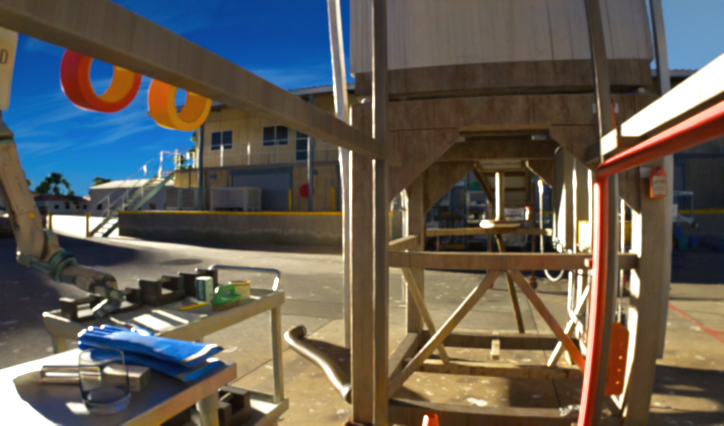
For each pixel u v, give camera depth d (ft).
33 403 1.764
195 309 5.208
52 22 1.142
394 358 8.645
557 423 5.587
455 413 6.075
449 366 8.340
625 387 5.390
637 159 2.824
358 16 6.788
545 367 7.802
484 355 10.528
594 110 5.489
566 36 5.761
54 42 1.271
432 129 6.243
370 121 6.523
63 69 1.529
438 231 11.101
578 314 7.065
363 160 6.548
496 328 12.991
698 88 2.044
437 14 6.378
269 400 6.300
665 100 2.564
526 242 35.365
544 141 9.660
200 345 2.614
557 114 5.680
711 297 14.474
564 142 5.658
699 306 13.346
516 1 5.992
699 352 8.933
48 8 1.118
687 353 9.008
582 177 7.599
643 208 5.268
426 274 24.693
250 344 11.522
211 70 2.017
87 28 1.285
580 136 5.586
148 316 4.641
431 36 6.406
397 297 18.297
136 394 2.078
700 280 18.178
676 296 15.340
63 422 1.642
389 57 6.614
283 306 16.450
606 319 4.455
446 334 6.229
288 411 7.488
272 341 6.198
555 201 8.937
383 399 5.273
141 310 4.965
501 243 11.772
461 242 38.150
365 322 6.498
